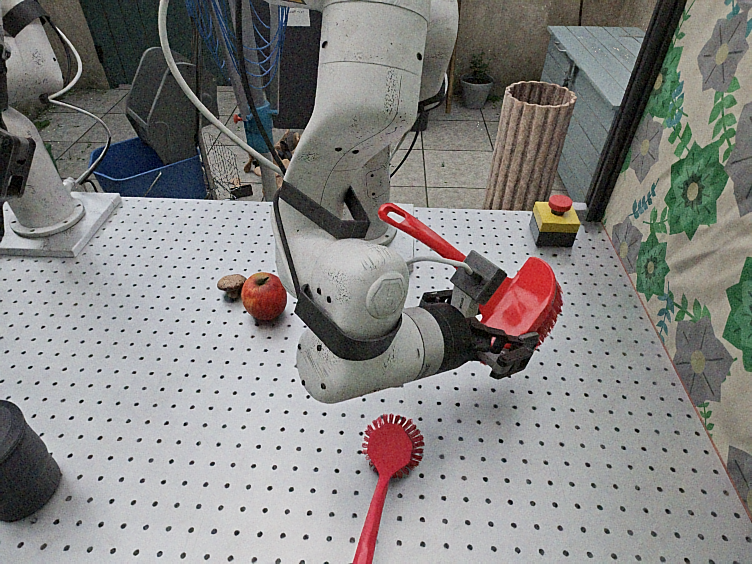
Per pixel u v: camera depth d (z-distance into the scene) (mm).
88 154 2680
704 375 624
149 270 842
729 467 572
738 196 575
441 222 953
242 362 694
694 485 565
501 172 1886
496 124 2994
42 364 690
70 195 950
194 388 661
